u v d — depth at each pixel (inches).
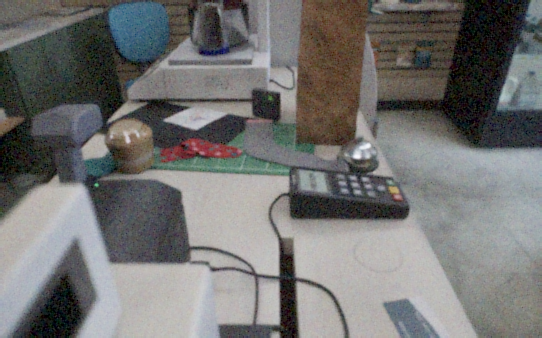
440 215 81.23
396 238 22.12
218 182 27.65
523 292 63.16
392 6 106.50
